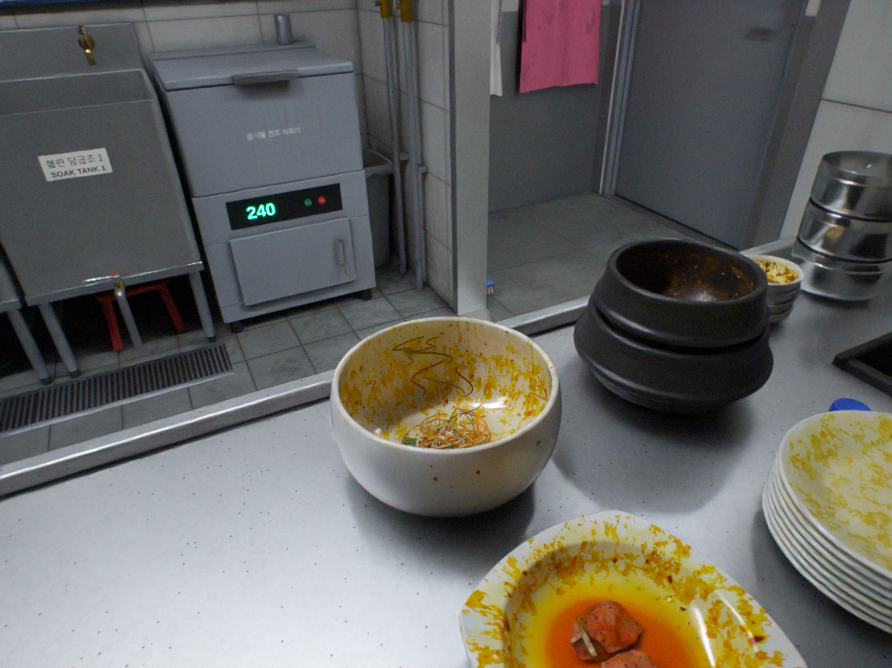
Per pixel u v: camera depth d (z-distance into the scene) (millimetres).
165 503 455
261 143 1969
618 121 3192
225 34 2291
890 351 609
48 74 2088
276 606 382
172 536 429
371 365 507
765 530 423
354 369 487
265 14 2319
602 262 2692
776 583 388
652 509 441
